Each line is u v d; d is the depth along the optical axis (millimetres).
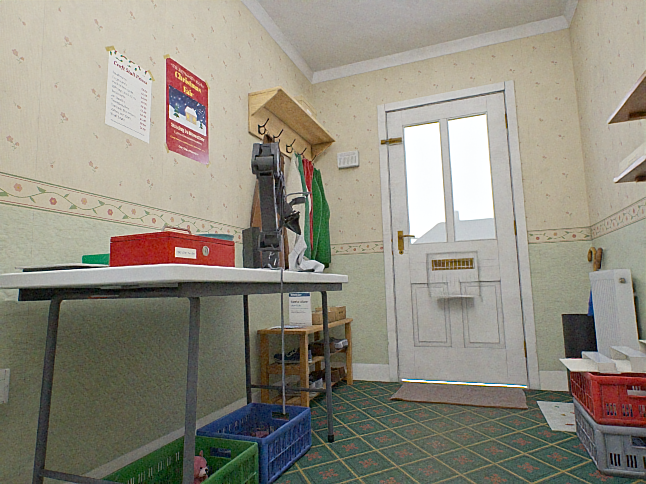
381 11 2685
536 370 2643
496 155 2874
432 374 2883
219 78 2169
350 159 3211
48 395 1114
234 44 2333
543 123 2784
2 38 1164
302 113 2697
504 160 2852
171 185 1770
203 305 1917
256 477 1363
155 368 1614
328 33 2901
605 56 2103
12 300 1141
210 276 971
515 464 1557
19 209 1175
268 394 2289
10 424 1115
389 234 3074
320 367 3024
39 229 1225
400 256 3045
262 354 2299
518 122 2841
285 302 2712
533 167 2779
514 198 2790
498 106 2901
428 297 2813
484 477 1460
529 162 2791
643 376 1747
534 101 2817
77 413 1297
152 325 1615
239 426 1780
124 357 1480
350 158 3211
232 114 2264
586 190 2649
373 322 3065
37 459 1082
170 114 1793
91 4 1451
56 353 1247
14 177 1168
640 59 1684
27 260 1186
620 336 1878
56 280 979
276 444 1508
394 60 3197
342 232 3223
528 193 2774
